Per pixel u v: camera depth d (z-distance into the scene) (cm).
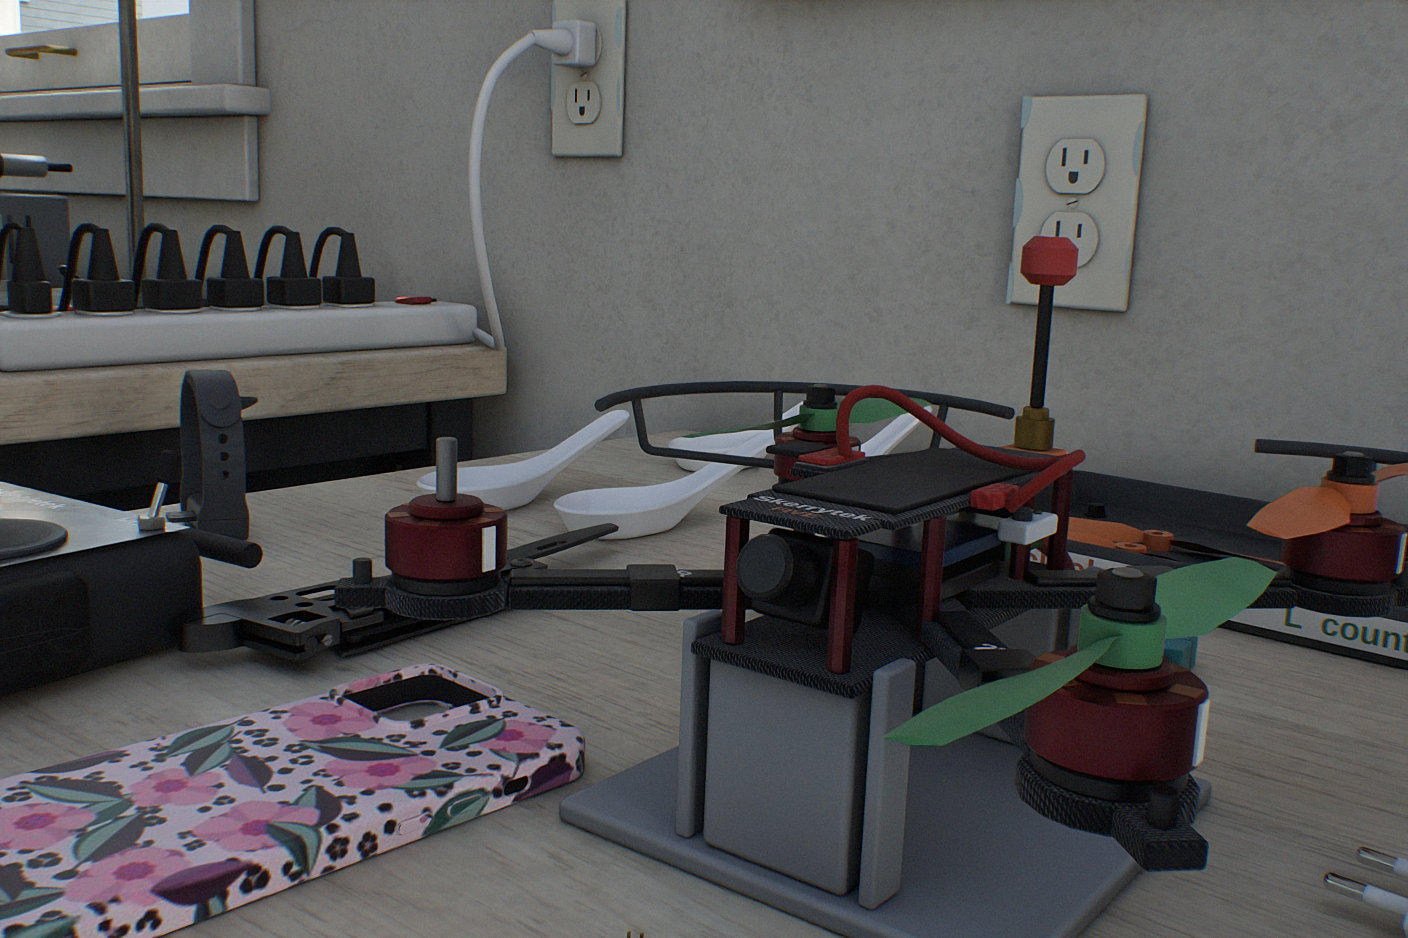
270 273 125.1
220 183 126.2
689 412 93.5
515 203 102.4
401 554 29.9
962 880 29.3
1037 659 22.2
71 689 39.9
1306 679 45.3
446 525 29.7
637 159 93.8
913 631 30.4
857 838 28.3
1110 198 71.6
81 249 148.7
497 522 30.4
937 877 29.4
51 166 132.4
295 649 41.5
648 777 33.9
